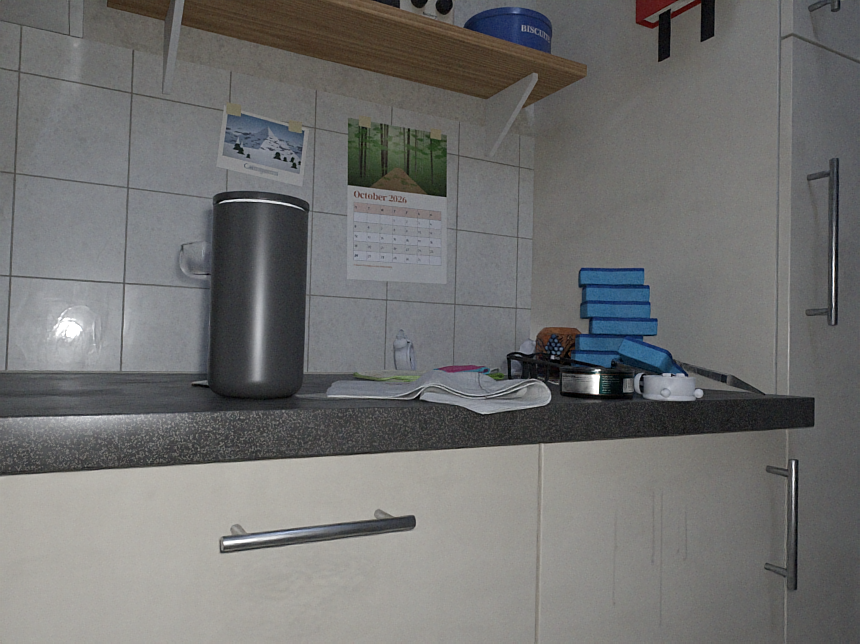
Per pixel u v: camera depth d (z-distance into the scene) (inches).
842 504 37.53
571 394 29.15
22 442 17.19
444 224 51.23
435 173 50.90
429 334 50.51
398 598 24.00
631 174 45.74
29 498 18.52
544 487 27.28
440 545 24.87
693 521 31.57
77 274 39.09
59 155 38.72
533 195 55.51
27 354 37.82
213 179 42.93
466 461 25.47
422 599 24.47
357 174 47.77
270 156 44.72
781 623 34.72
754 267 37.18
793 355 35.51
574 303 50.46
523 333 54.80
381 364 48.53
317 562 22.54
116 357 40.05
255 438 20.10
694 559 31.57
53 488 18.80
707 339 39.76
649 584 30.11
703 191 40.41
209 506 20.86
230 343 23.36
